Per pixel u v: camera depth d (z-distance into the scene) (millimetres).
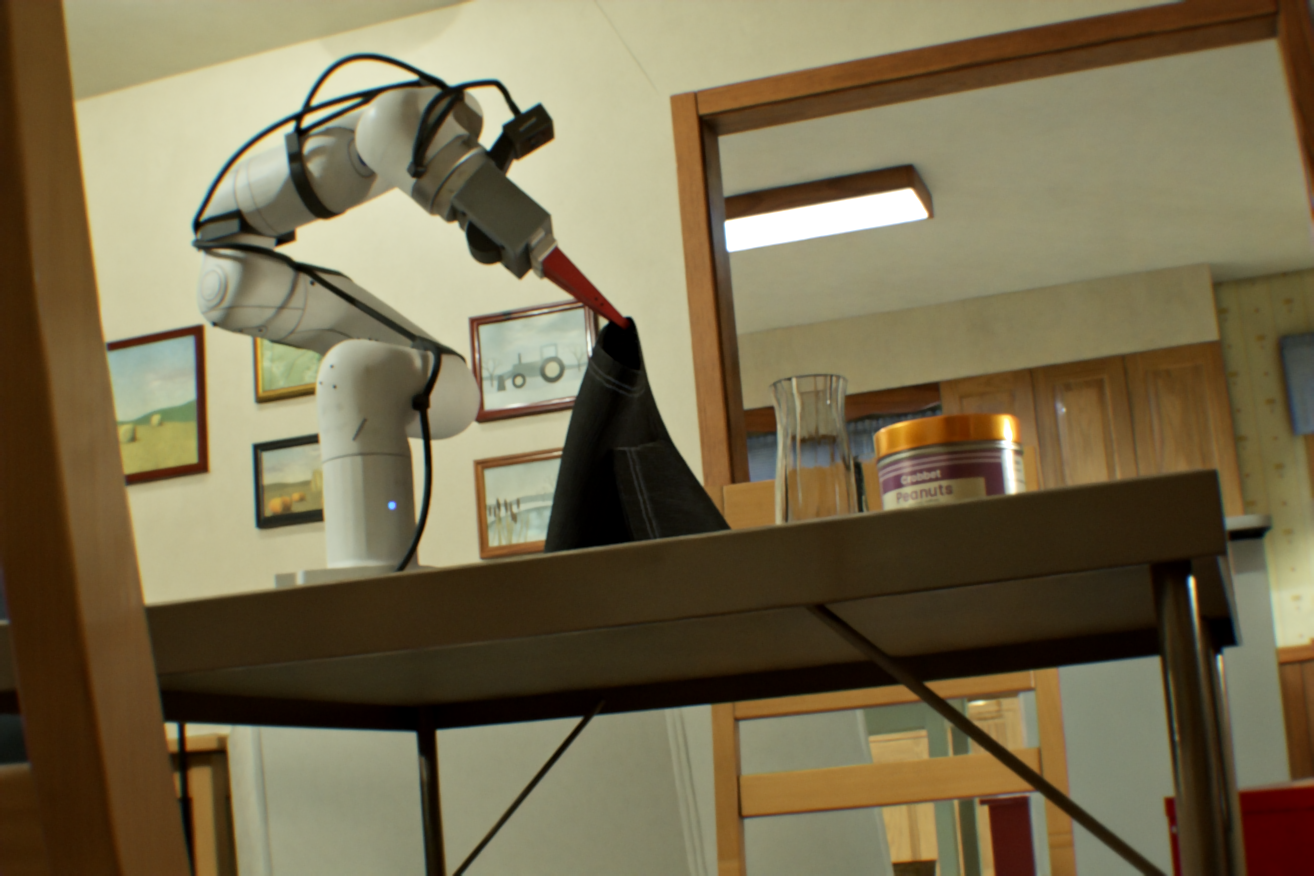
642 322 3965
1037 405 7126
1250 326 7206
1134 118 5333
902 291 7076
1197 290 6959
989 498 911
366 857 3021
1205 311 6937
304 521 4149
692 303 3917
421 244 4171
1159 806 3092
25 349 482
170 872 493
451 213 1587
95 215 4491
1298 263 7074
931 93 3930
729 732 2140
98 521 490
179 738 1570
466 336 4098
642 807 3212
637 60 4064
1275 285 7196
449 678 1576
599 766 3218
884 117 5197
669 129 4013
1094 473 7015
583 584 972
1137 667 3139
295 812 3013
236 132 4387
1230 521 3048
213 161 4396
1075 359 7081
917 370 7277
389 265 4190
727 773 2124
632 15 4085
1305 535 7017
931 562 914
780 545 941
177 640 1049
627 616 962
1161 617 894
